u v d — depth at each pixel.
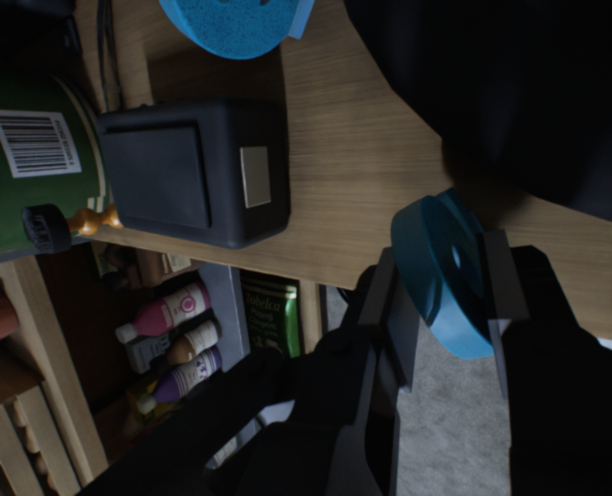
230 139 0.138
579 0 0.070
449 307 0.075
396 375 0.072
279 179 0.170
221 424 0.057
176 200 0.158
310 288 1.225
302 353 1.357
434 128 0.095
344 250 0.173
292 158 0.174
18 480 0.531
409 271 0.080
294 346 1.261
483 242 0.079
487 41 0.080
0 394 0.524
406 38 0.089
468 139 0.088
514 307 0.057
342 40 0.141
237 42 0.124
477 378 1.099
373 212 0.158
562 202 0.083
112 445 1.057
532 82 0.077
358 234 0.166
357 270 0.172
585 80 0.074
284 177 0.175
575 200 0.080
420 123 0.134
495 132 0.084
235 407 0.060
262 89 0.171
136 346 0.916
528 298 0.063
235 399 0.061
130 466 0.056
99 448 0.591
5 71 0.230
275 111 0.160
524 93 0.078
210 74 0.187
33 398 0.537
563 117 0.076
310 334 1.298
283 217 0.178
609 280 0.116
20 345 0.582
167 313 0.798
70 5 0.230
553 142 0.078
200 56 0.187
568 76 0.075
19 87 0.226
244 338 0.901
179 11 0.101
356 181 0.158
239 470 0.069
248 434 1.018
